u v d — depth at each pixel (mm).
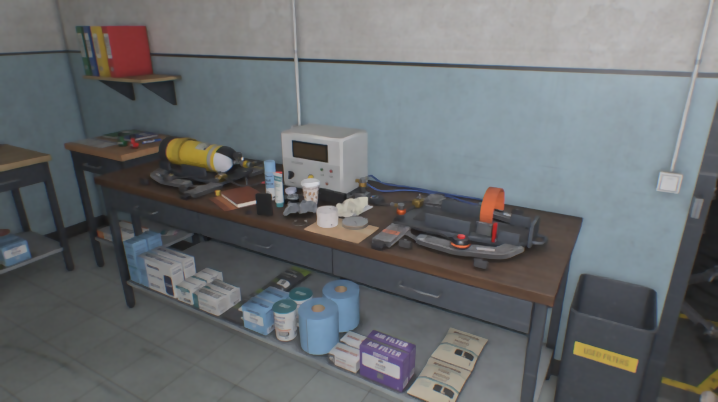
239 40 2751
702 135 1745
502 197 1886
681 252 1897
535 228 1753
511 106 2068
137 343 2631
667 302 1983
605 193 1980
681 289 1940
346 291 2388
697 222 1836
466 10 2041
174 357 2517
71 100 3778
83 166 3102
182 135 3280
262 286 2819
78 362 2484
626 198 1944
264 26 2626
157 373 2402
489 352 2238
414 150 2382
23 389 2302
